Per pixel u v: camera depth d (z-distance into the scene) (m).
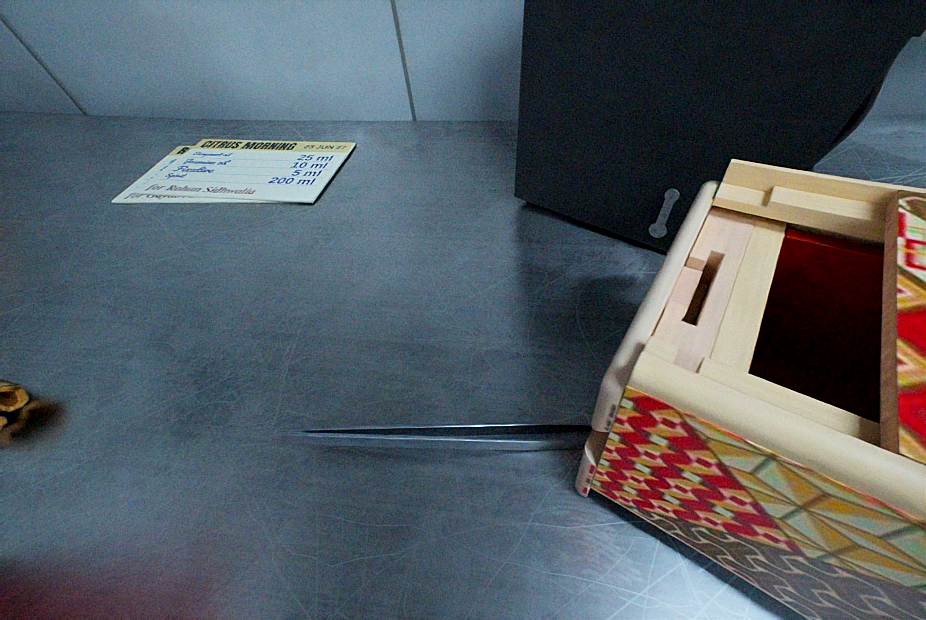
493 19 0.266
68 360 0.178
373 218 0.236
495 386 0.157
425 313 0.185
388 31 0.279
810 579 0.083
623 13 0.144
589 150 0.186
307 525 0.128
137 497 0.137
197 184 0.269
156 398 0.163
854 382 0.127
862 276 0.106
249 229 0.236
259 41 0.296
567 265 0.201
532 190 0.220
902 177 0.233
